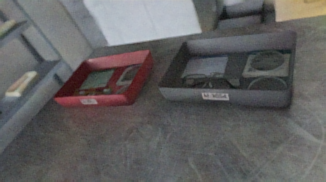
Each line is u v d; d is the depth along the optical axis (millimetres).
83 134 524
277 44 473
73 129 553
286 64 434
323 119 338
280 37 460
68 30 2498
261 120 376
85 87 673
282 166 311
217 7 2480
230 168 337
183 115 451
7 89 1969
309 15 1632
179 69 547
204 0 2140
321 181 282
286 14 1684
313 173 291
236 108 414
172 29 2151
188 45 572
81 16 2451
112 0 2155
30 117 2136
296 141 329
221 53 543
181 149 394
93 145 485
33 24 1839
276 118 368
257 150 341
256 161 330
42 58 2206
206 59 549
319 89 377
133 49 747
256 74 444
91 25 2495
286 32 448
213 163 353
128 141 455
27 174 497
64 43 2454
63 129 568
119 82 614
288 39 456
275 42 472
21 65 2070
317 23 499
